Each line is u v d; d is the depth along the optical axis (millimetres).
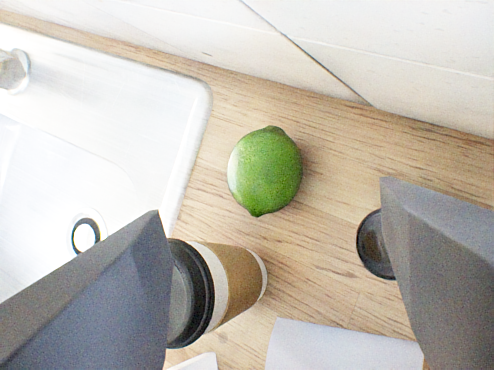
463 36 126
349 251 332
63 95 487
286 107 364
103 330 51
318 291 341
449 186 303
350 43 173
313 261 344
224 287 288
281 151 316
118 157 443
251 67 330
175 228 407
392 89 236
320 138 348
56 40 497
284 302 353
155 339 63
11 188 793
